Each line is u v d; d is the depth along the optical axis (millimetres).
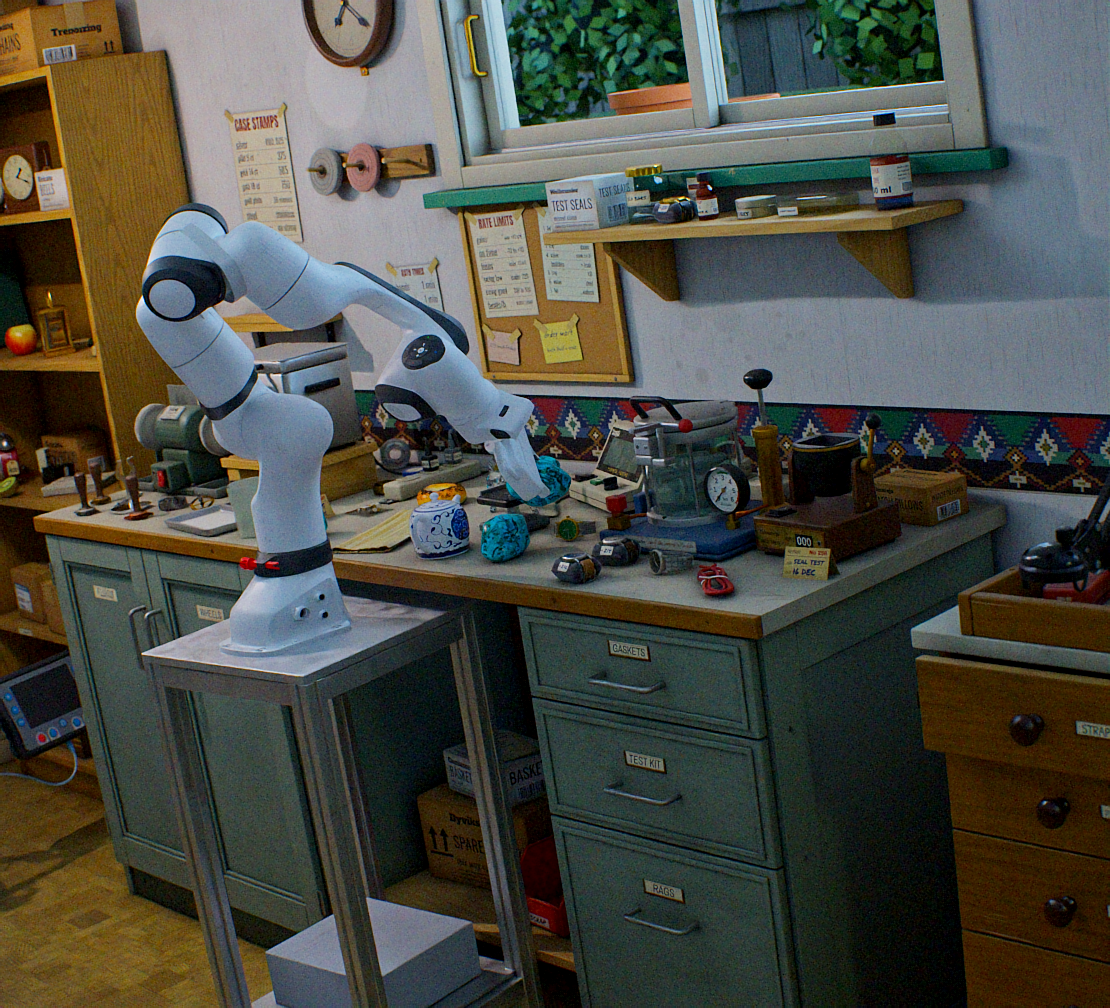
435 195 3727
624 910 2985
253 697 2988
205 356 2950
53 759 4999
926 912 2964
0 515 5081
